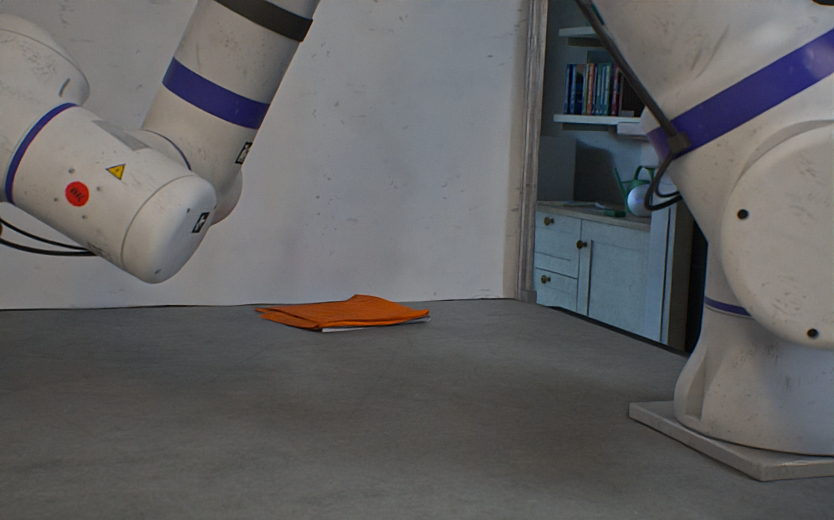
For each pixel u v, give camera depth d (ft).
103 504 2.862
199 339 4.798
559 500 3.006
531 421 3.742
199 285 5.566
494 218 6.047
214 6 3.581
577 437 3.583
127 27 5.285
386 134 5.769
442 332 5.135
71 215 3.247
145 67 5.352
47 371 4.172
